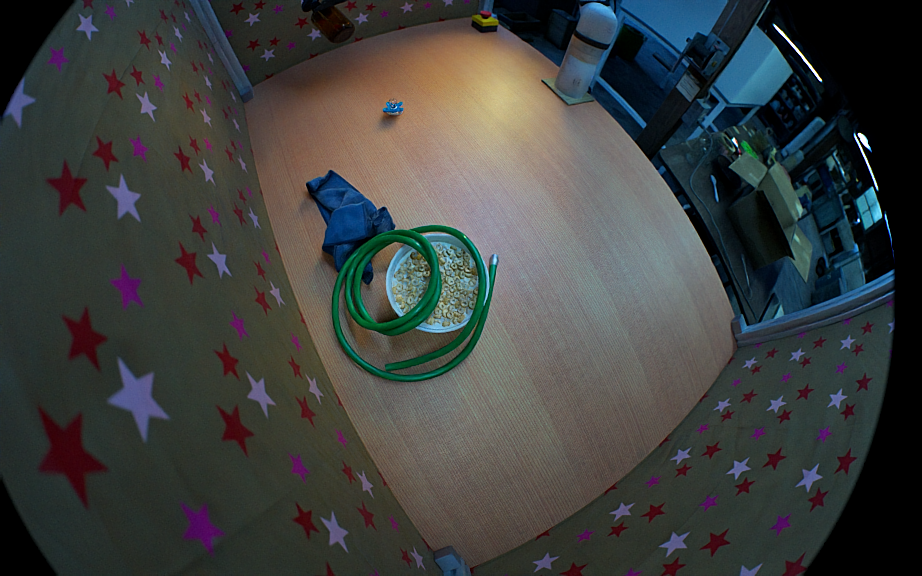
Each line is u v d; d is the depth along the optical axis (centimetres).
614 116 176.8
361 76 70.5
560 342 53.6
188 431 14.4
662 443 47.3
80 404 6.4
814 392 15.6
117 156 13.3
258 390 27.0
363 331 54.3
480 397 51.6
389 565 27.5
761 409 27.8
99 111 9.6
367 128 65.1
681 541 20.5
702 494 25.5
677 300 55.3
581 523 40.9
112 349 10.4
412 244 49.9
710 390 48.9
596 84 186.3
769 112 198.2
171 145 23.7
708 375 50.9
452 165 62.2
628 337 53.6
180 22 24.7
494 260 55.4
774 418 22.8
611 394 51.1
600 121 67.1
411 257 52.0
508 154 63.0
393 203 60.0
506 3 211.7
